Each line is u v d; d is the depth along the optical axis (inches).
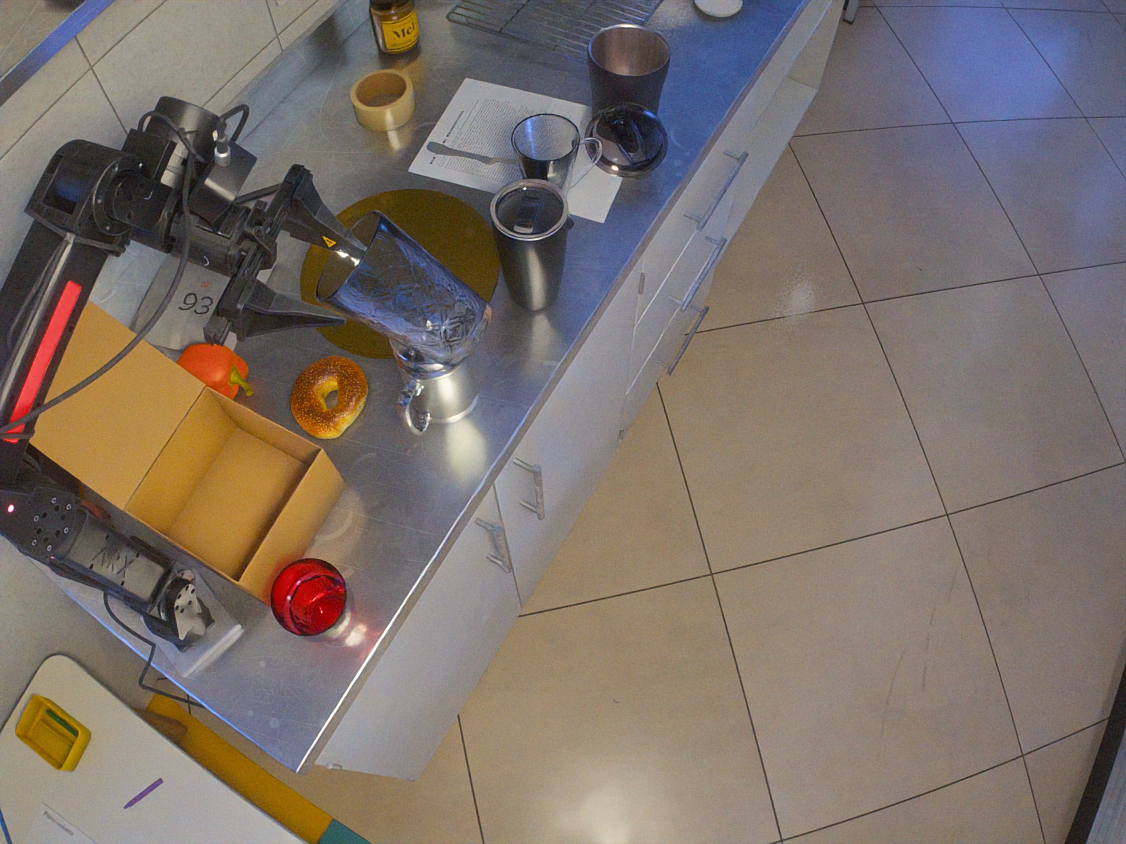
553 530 63.80
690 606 72.27
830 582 72.96
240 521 38.37
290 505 34.52
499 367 41.73
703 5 53.05
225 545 37.88
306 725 34.59
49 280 19.78
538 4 53.44
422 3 53.72
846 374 81.57
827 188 91.47
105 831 45.83
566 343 42.27
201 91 43.89
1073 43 105.71
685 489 76.74
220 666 35.59
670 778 66.22
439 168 47.13
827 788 65.50
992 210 90.75
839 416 79.68
